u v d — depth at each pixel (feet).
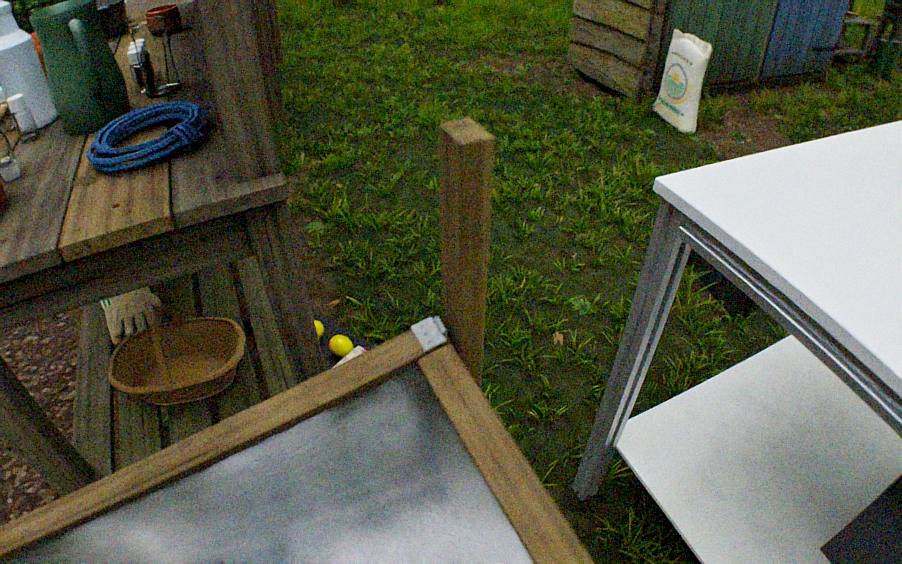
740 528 2.980
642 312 2.707
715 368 4.959
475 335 1.638
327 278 6.033
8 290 1.972
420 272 6.106
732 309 5.450
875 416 3.532
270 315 4.030
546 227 6.756
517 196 7.209
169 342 3.603
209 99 2.915
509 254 6.341
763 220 2.010
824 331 1.662
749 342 5.205
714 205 2.087
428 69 11.351
